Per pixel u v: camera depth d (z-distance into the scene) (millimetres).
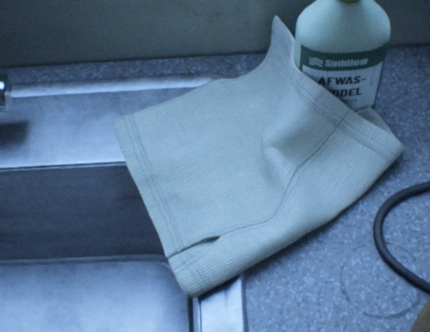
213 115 777
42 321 866
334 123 723
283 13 778
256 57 821
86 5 758
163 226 739
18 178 774
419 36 813
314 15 656
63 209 821
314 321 679
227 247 687
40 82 811
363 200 735
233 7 768
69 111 793
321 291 692
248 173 744
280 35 745
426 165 751
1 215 826
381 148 728
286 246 703
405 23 796
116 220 841
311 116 707
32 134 781
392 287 691
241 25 791
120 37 799
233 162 748
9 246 877
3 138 780
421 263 701
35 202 809
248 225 708
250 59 820
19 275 894
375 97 735
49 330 861
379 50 671
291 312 683
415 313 678
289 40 732
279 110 735
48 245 878
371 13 647
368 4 645
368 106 735
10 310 874
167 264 895
